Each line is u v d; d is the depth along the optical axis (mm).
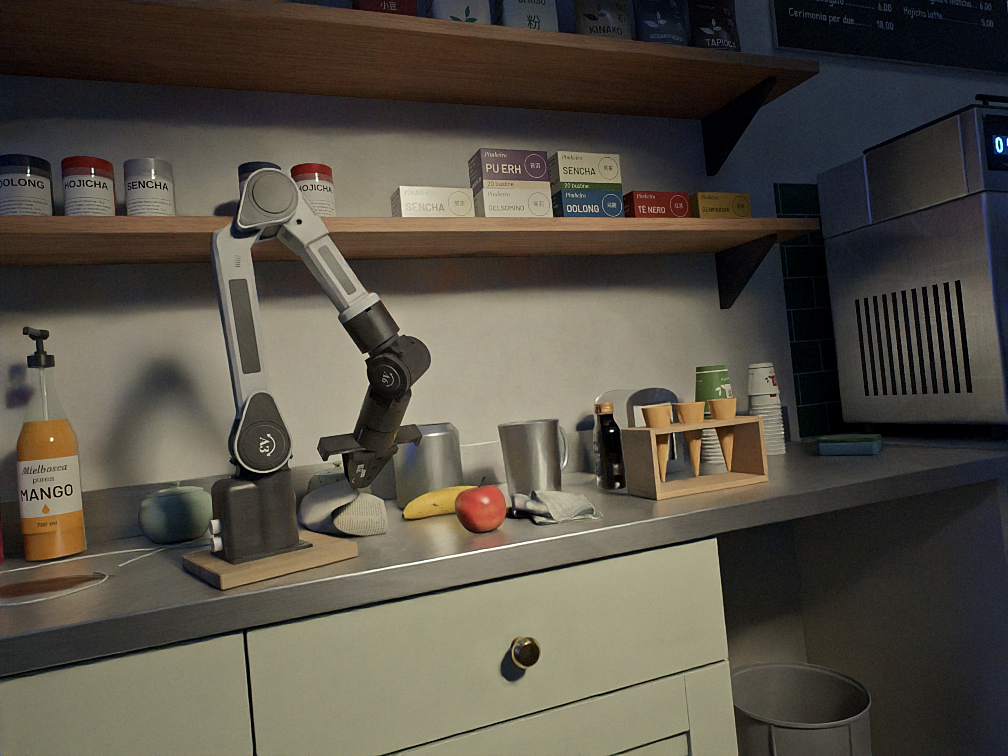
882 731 1338
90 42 978
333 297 835
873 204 1401
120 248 988
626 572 826
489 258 1312
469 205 1162
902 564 1266
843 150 1652
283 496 768
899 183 1343
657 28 1292
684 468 1203
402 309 1246
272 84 1154
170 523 956
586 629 803
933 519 1201
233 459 747
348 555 765
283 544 762
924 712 1248
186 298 1119
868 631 1350
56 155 1065
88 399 1062
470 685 750
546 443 1060
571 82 1255
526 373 1326
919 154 1300
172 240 971
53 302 1053
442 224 1070
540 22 1191
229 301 758
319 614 700
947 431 1429
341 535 911
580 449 1340
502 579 770
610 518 856
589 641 804
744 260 1411
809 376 1576
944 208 1263
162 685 645
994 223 1198
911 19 1740
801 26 1607
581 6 1252
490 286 1309
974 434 1338
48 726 611
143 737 637
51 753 611
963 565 1157
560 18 1396
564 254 1350
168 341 1106
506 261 1324
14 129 1047
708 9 1353
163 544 970
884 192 1375
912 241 1327
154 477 1088
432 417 1255
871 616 1340
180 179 1126
